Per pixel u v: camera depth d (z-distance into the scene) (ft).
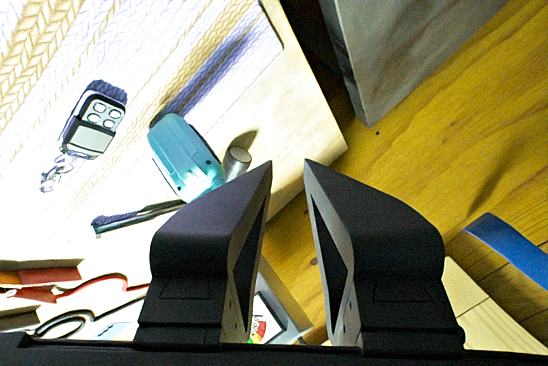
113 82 0.903
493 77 1.875
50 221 1.175
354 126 2.185
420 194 1.975
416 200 1.982
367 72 1.577
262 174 0.393
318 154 1.967
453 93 1.946
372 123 2.049
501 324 1.705
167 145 1.003
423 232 0.235
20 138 0.885
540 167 1.749
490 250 1.799
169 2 0.827
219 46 1.000
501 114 1.839
